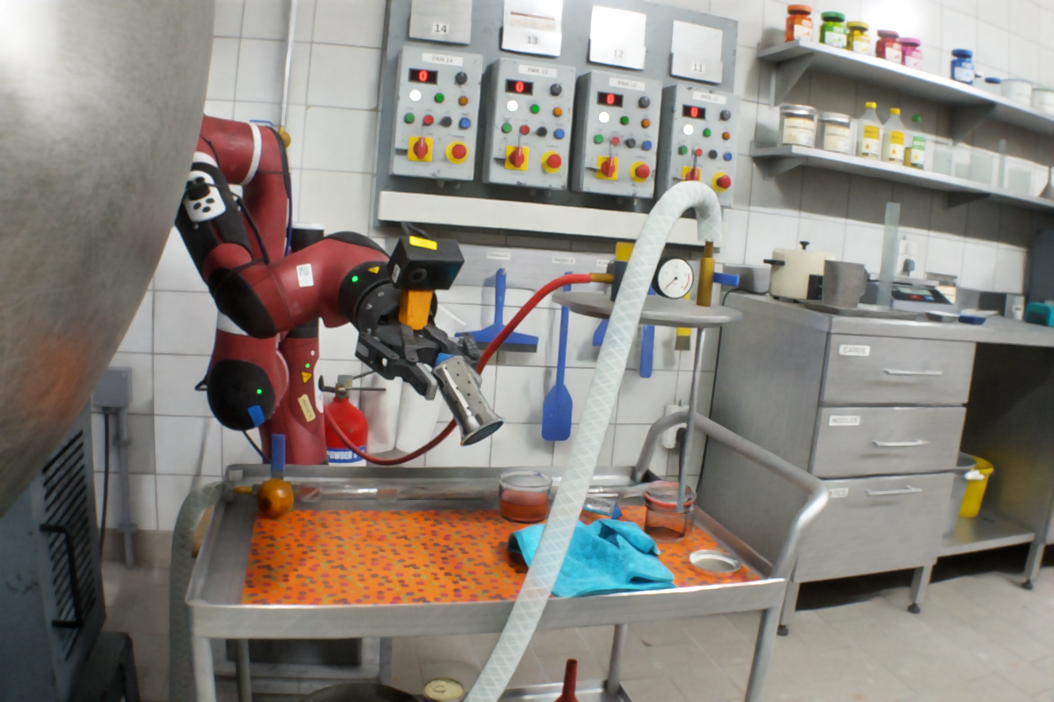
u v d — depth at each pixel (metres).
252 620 0.795
